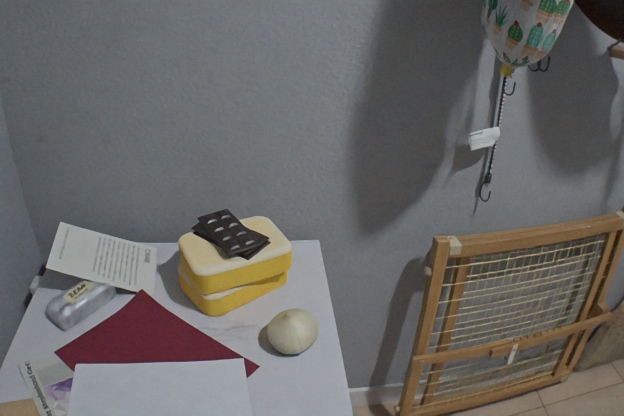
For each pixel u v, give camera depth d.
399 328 1.201
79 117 0.922
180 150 0.959
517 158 0.989
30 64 0.869
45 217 1.022
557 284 1.175
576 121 0.953
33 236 1.036
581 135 0.969
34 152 0.951
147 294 0.851
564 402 1.204
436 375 1.181
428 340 1.089
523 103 0.932
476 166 0.995
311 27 0.860
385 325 1.193
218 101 0.917
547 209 1.055
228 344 0.758
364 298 1.146
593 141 0.977
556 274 1.156
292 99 0.919
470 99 0.927
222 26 0.855
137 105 0.915
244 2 0.837
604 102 0.933
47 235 1.044
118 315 0.813
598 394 1.199
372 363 1.262
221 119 0.933
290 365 0.715
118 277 0.866
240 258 0.802
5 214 0.903
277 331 0.723
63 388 0.643
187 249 0.825
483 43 0.876
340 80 0.905
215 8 0.840
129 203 1.010
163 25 0.850
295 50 0.878
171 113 0.925
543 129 0.960
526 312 1.214
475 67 0.897
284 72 0.896
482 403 1.228
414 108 0.933
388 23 0.859
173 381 0.676
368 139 0.960
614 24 0.732
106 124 0.930
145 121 0.930
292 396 0.657
